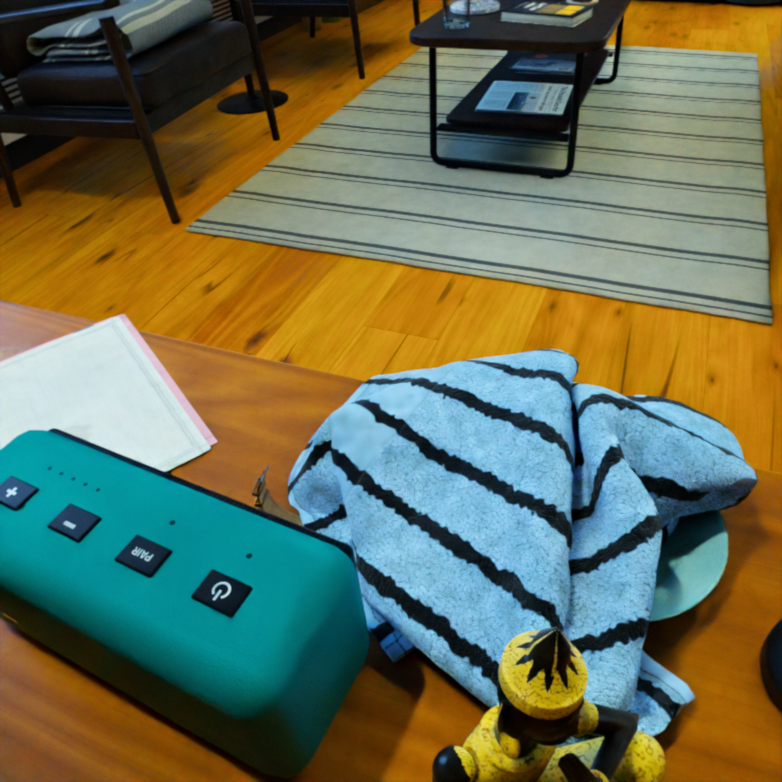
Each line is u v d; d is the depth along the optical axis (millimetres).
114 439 432
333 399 452
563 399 334
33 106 1885
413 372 449
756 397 1202
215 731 249
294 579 248
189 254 1759
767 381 1232
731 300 1421
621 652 258
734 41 2985
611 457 304
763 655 287
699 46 2947
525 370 367
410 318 1464
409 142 2241
